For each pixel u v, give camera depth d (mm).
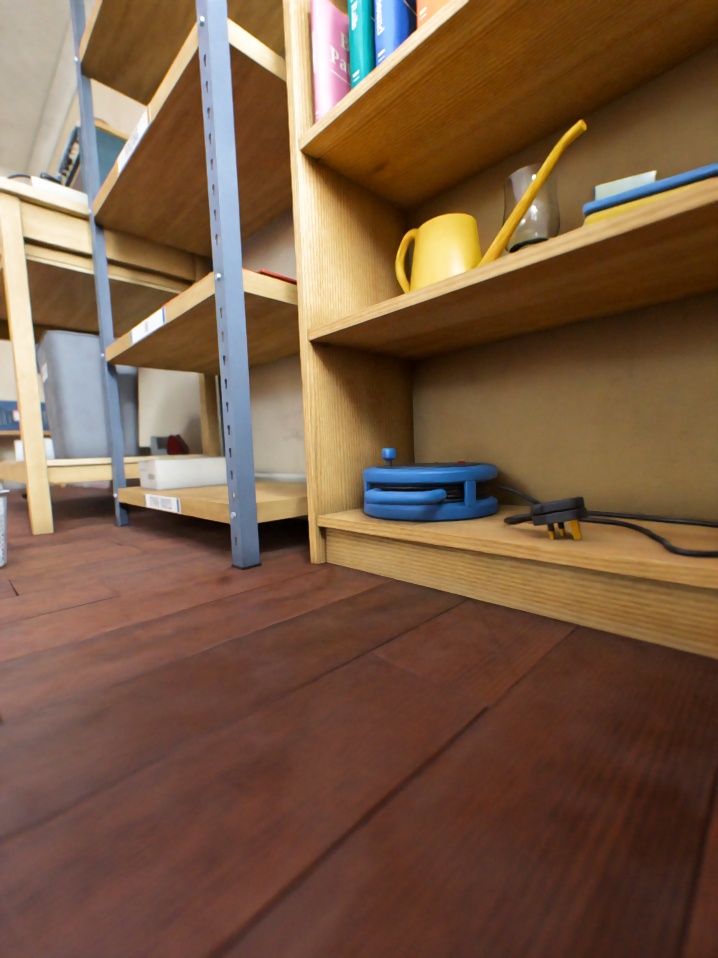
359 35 593
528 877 191
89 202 1143
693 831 210
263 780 253
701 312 552
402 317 593
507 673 360
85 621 514
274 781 252
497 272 460
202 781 254
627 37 505
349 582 625
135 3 961
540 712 307
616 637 418
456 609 506
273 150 911
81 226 1189
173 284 1401
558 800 231
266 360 1231
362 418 793
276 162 949
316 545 727
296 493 872
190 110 797
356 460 786
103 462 1239
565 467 689
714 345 545
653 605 399
